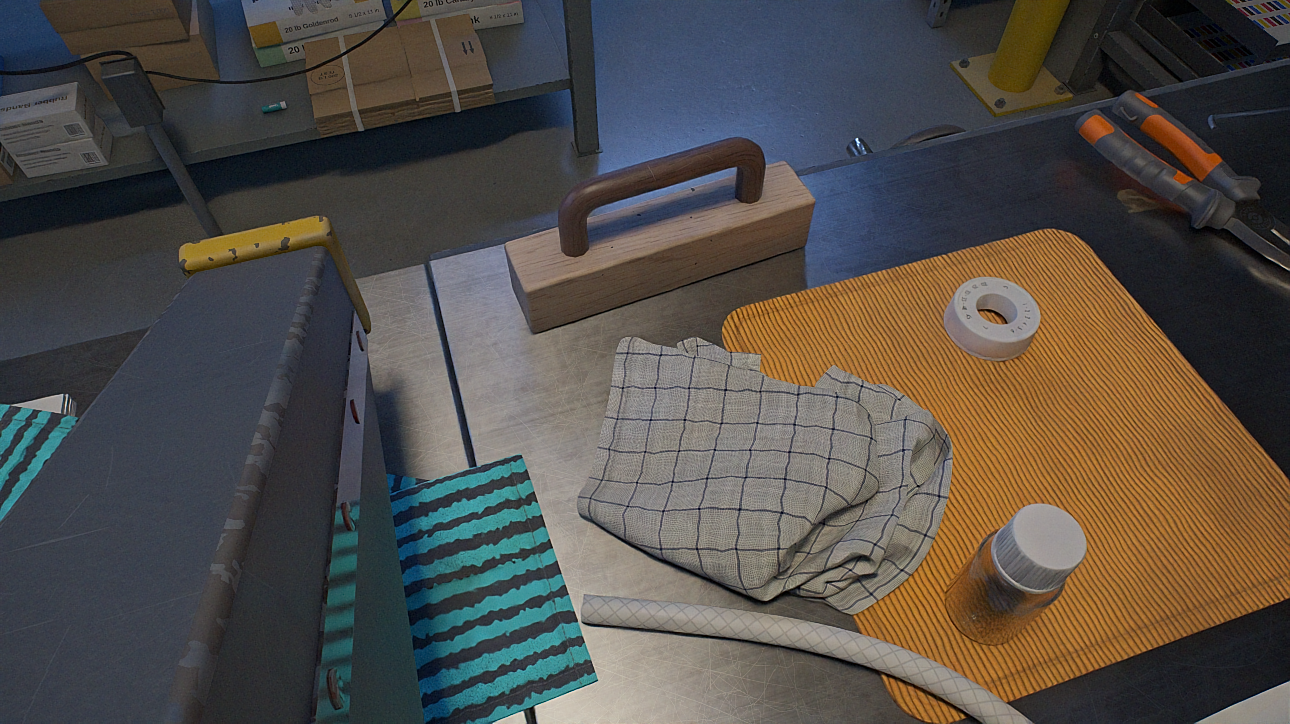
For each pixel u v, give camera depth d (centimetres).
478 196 191.9
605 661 42.3
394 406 51.1
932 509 44.3
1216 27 194.5
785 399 48.4
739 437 47.4
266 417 22.0
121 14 167.1
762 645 42.7
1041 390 51.3
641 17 233.2
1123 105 64.2
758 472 44.9
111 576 16.3
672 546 43.8
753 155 51.6
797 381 51.7
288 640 18.2
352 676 22.8
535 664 41.9
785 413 48.0
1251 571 44.6
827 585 43.2
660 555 44.3
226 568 16.1
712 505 43.9
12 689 13.7
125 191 192.8
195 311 31.7
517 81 184.2
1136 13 199.4
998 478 47.8
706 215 54.3
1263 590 44.0
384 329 54.5
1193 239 59.2
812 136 204.0
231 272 36.1
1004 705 39.1
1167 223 60.1
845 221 60.2
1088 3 237.2
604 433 49.8
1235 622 43.4
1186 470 48.1
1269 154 64.4
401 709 28.0
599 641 42.9
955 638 42.6
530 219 187.6
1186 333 54.4
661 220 54.0
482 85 175.0
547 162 198.5
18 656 14.5
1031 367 52.3
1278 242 57.2
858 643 41.1
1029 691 41.1
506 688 41.3
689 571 45.0
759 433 47.3
